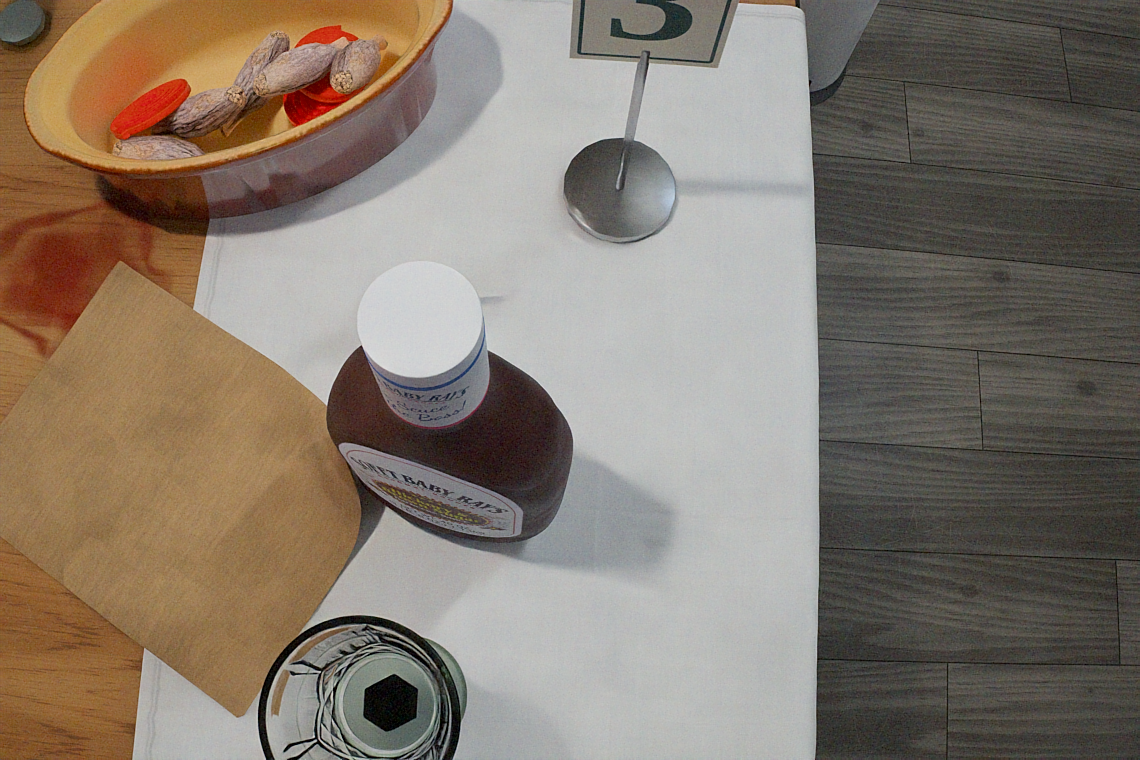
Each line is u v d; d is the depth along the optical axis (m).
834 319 1.345
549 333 0.546
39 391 0.533
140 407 0.524
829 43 1.297
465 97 0.584
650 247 0.560
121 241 0.559
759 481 0.527
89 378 0.536
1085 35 1.477
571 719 0.495
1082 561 1.263
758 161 0.575
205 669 0.493
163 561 0.508
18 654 0.499
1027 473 1.293
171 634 0.498
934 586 1.254
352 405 0.380
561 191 0.568
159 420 0.522
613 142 0.567
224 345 0.533
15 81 0.587
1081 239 1.383
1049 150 1.420
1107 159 1.419
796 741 0.491
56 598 0.507
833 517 1.276
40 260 0.555
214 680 0.492
